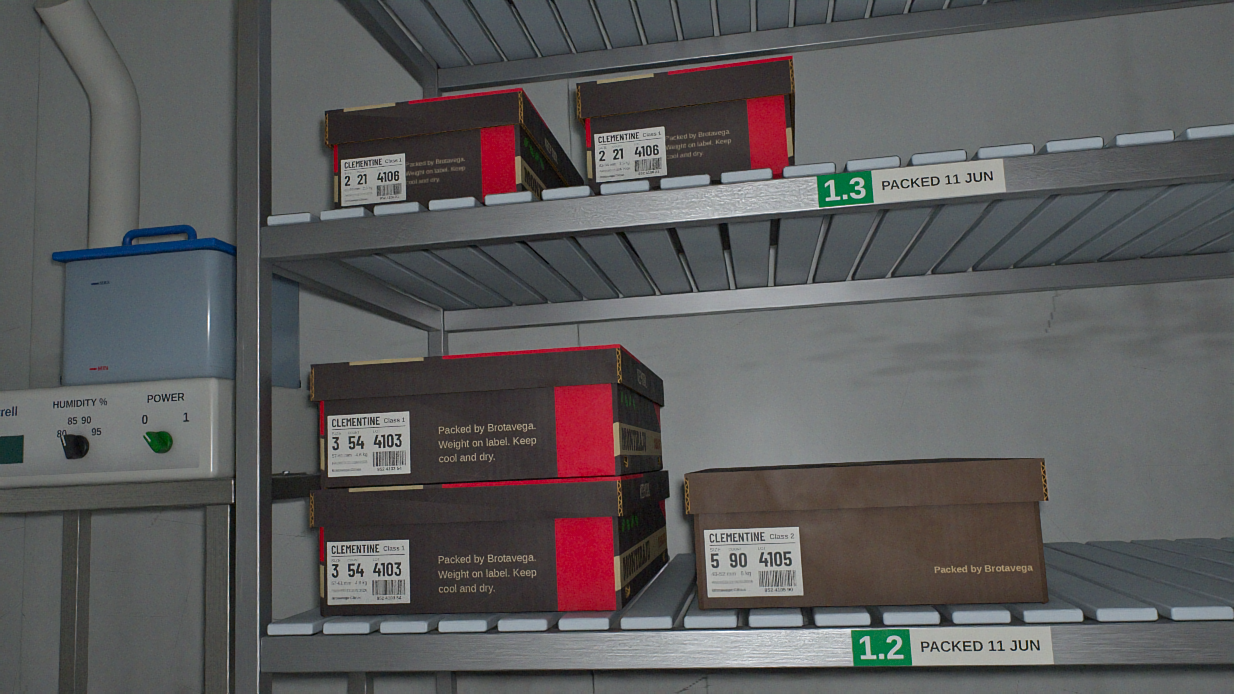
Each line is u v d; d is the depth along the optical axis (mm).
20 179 1669
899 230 1050
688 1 1304
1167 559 1033
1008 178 797
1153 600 778
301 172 1618
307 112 1630
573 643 815
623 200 853
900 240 1100
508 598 861
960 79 1445
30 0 1721
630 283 1288
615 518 853
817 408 1424
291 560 1540
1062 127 1411
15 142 1663
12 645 1585
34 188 1701
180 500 1065
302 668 854
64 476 1171
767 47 1397
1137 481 1337
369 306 1193
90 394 1178
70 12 1341
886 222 1011
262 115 930
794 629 785
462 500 874
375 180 935
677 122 889
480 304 1398
